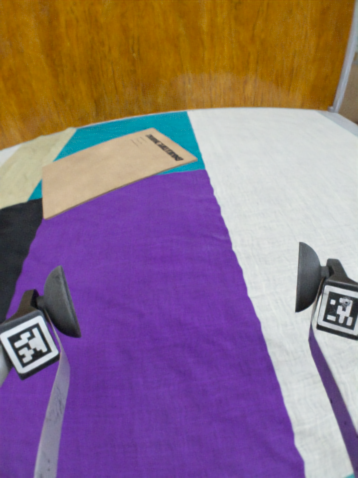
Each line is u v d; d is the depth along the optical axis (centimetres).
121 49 43.7
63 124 54.4
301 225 28.2
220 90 57.9
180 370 17.2
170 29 42.4
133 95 54.0
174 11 39.0
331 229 27.8
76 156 41.8
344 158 42.0
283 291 22.0
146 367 17.3
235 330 19.5
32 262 24.2
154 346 18.5
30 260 24.4
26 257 24.7
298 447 13.1
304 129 51.7
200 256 24.9
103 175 35.6
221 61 51.3
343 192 33.5
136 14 37.7
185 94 57.0
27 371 6.5
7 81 39.2
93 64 44.6
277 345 18.5
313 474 11.7
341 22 43.2
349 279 8.5
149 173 35.7
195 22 42.1
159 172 36.2
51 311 8.9
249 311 20.7
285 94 61.2
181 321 20.0
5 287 21.6
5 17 26.2
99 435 13.5
